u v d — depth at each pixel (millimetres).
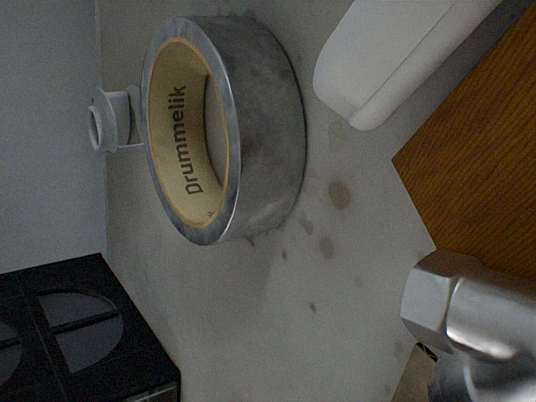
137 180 386
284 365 257
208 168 278
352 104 143
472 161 139
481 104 131
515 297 119
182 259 341
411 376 180
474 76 130
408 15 120
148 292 412
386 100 138
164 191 261
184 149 274
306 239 223
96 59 434
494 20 136
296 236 229
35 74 414
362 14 128
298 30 203
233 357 304
